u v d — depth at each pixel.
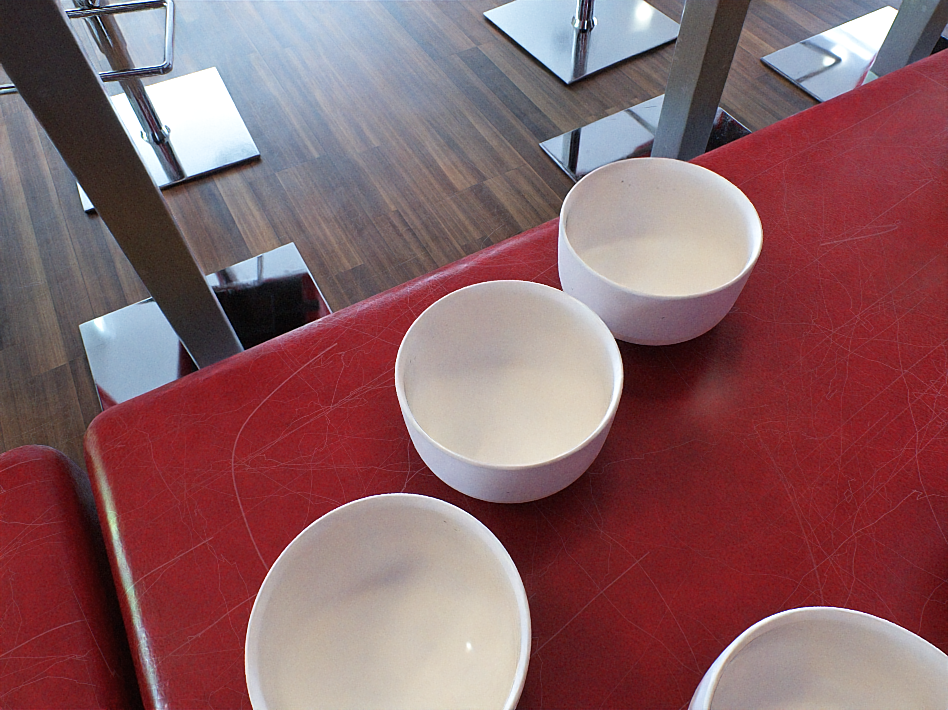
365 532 0.312
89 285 1.415
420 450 0.331
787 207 0.471
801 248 0.450
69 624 0.336
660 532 0.348
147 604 0.337
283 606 0.291
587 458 0.320
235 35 1.932
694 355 0.407
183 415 0.396
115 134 0.851
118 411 0.401
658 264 0.438
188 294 1.084
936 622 0.319
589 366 0.368
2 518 0.364
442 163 1.595
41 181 1.604
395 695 0.302
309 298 1.361
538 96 1.727
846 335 0.411
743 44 1.821
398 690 0.303
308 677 0.299
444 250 1.438
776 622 0.260
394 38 1.898
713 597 0.329
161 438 0.388
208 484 0.370
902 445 0.370
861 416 0.381
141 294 1.396
